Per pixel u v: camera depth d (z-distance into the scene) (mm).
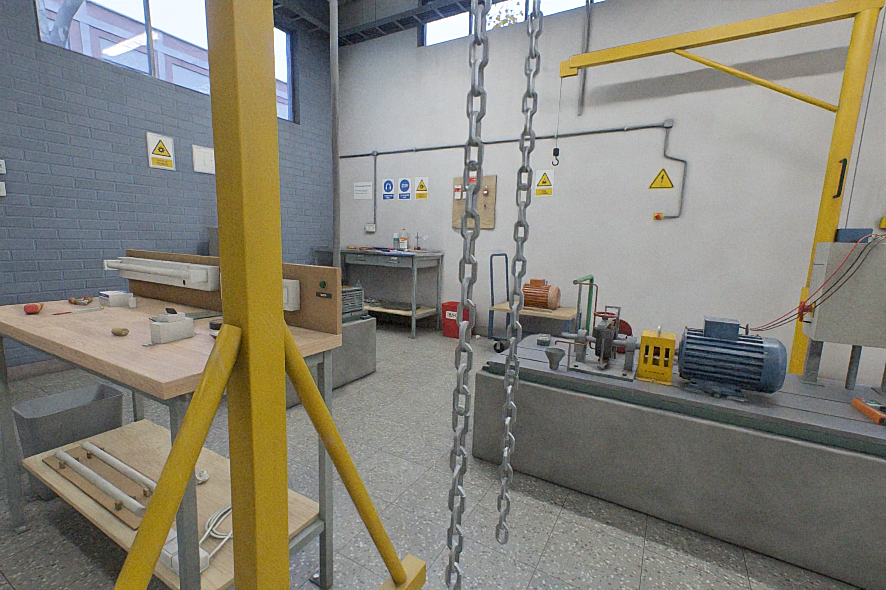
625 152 3564
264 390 596
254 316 570
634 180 3552
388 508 1628
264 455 608
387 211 4941
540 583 1301
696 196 3340
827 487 1344
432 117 4484
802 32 2928
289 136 4585
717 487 1500
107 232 3236
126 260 1643
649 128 3453
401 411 2516
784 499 1405
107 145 3184
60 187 2976
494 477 1857
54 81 2901
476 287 4445
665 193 3447
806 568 1399
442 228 4578
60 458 1442
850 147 2627
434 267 4690
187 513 852
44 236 2929
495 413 1928
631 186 3569
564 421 1761
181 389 795
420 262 4297
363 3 4775
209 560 1046
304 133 4757
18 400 2553
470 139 305
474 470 1907
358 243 5233
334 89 1083
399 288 4981
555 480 1813
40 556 1369
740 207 3205
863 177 2853
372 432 2242
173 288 1564
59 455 1453
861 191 2865
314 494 1703
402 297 4973
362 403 2619
